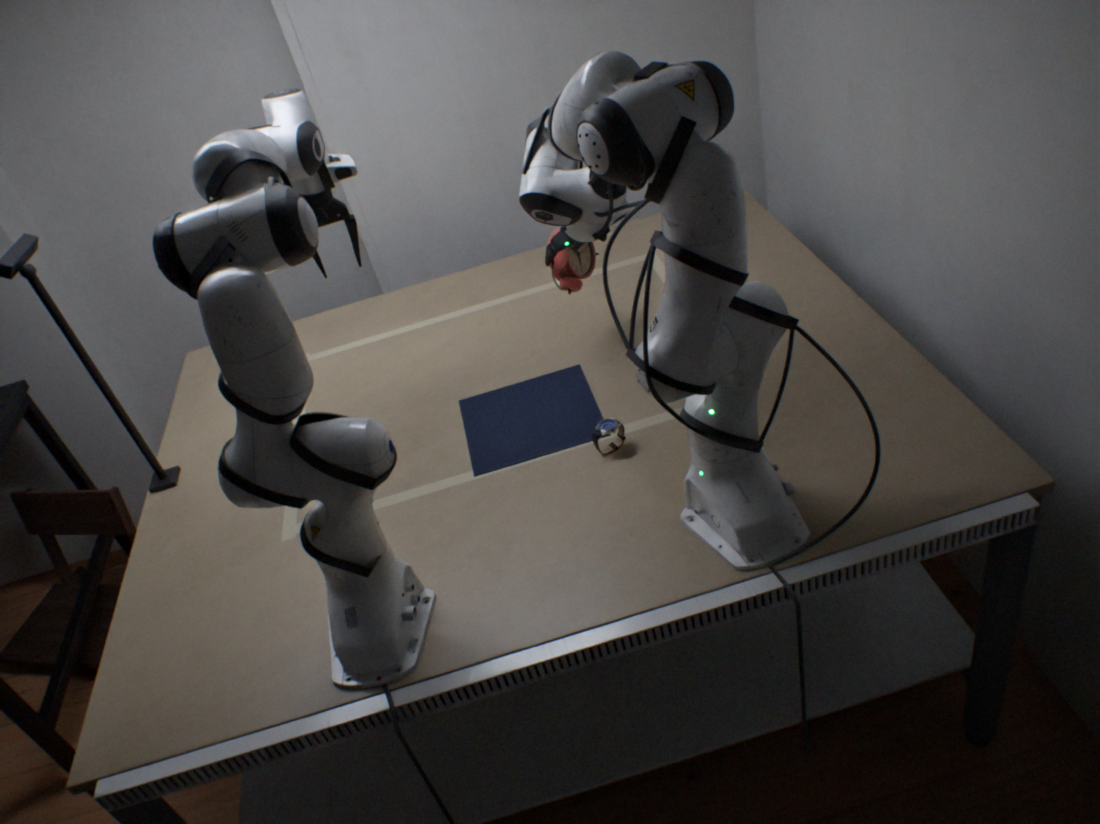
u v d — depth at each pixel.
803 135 2.288
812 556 1.314
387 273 2.584
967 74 1.524
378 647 1.292
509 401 1.806
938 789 1.743
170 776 1.260
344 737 1.293
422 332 2.123
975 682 1.688
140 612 1.546
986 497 1.329
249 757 1.272
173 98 2.355
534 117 2.404
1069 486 1.592
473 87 2.324
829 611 1.861
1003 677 1.649
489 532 1.513
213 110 2.394
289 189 1.127
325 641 1.395
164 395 2.869
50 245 2.513
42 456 2.699
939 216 1.756
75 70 2.266
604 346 1.896
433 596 1.408
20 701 2.049
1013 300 1.593
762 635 1.851
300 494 1.191
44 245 2.476
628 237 2.282
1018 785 1.713
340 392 1.987
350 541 1.259
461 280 2.298
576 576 1.388
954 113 1.598
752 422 1.294
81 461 2.738
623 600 1.328
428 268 2.601
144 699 1.381
